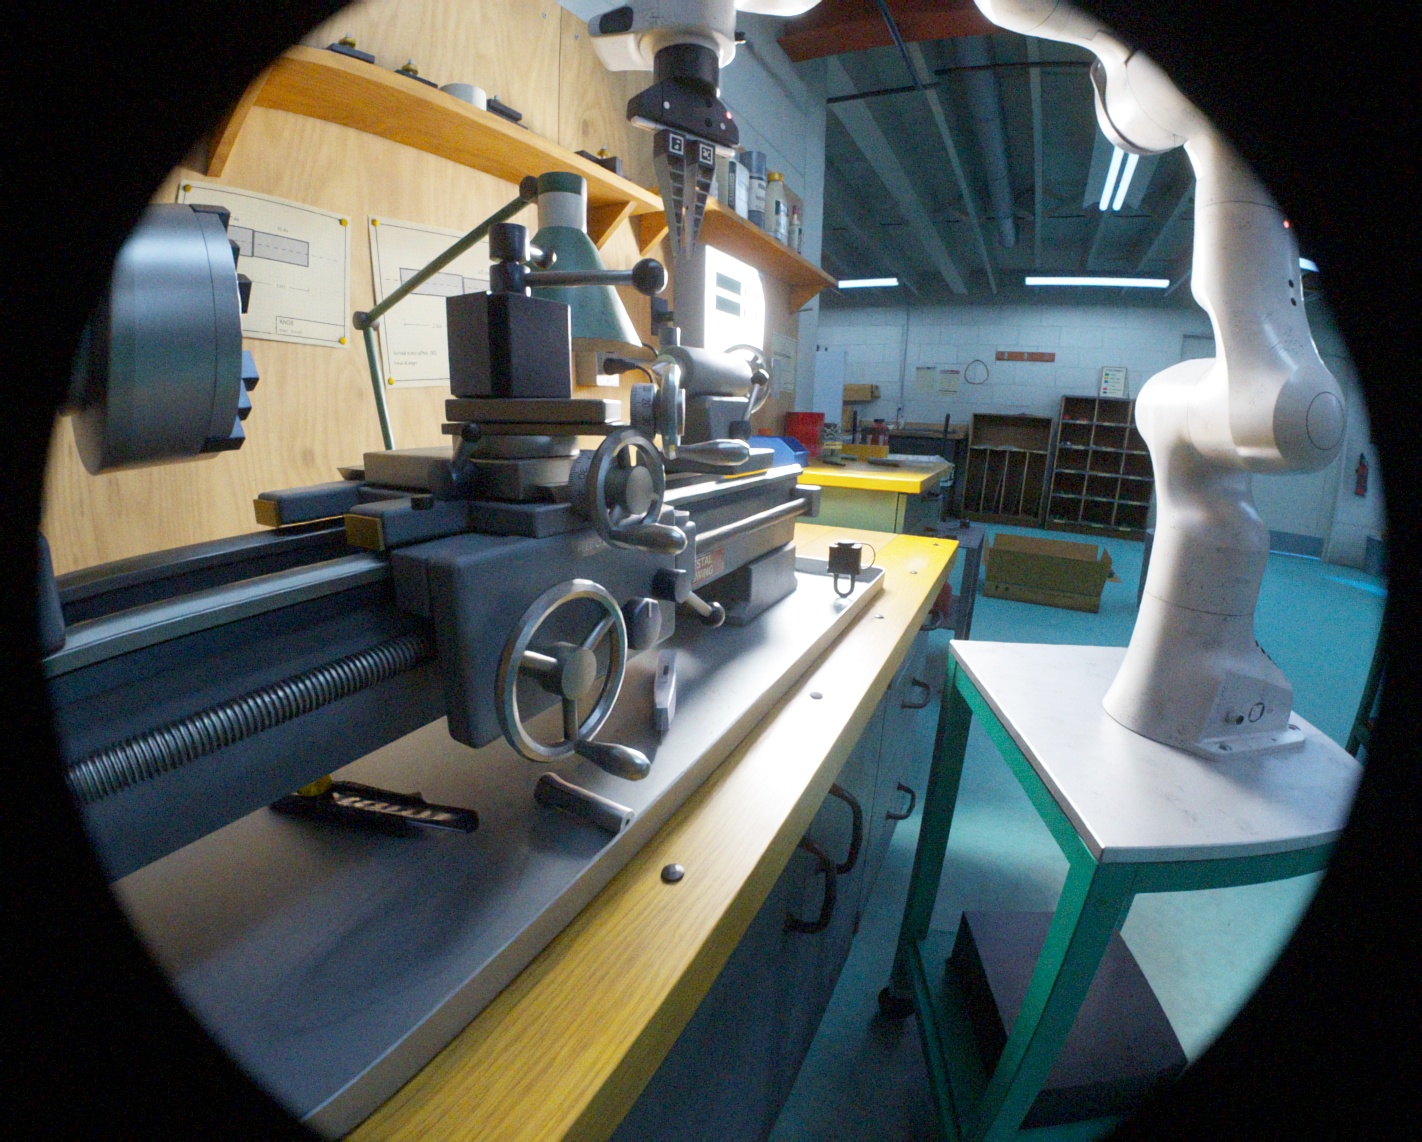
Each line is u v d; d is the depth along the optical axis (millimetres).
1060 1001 468
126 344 188
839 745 497
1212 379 491
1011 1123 526
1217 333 477
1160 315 5151
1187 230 3808
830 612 784
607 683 344
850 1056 949
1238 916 1163
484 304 313
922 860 903
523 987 261
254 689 237
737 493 663
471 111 629
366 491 388
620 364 1029
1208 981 1008
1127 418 5260
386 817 348
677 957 282
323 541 378
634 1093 246
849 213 3794
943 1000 833
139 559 285
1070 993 465
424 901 304
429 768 424
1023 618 3206
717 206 1126
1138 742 566
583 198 479
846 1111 854
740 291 1158
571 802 372
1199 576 529
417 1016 238
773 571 783
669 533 299
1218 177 444
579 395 1070
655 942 291
